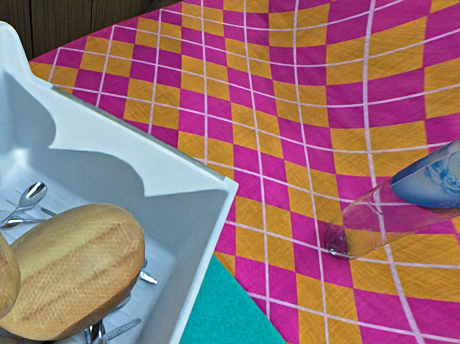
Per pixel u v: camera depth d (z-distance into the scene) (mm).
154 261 383
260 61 521
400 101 470
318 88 494
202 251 278
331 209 414
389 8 532
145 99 486
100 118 326
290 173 435
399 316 360
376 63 500
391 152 441
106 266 294
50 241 298
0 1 531
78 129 350
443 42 496
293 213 412
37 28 605
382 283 375
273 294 374
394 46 506
